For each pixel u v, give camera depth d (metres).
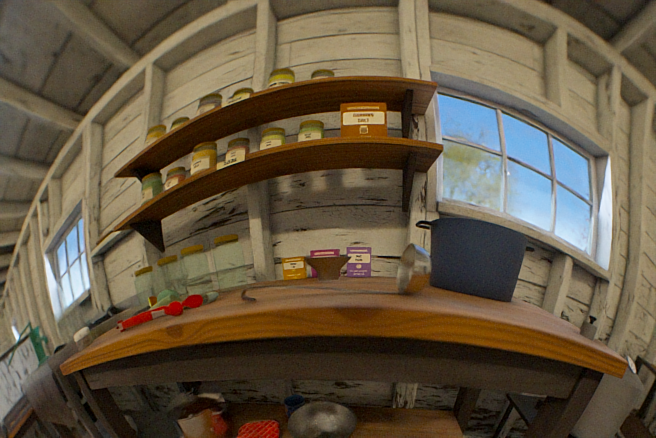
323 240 0.689
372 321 0.255
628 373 0.347
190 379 0.375
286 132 0.354
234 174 0.354
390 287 0.406
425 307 0.250
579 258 0.454
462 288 0.413
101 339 0.367
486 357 0.307
